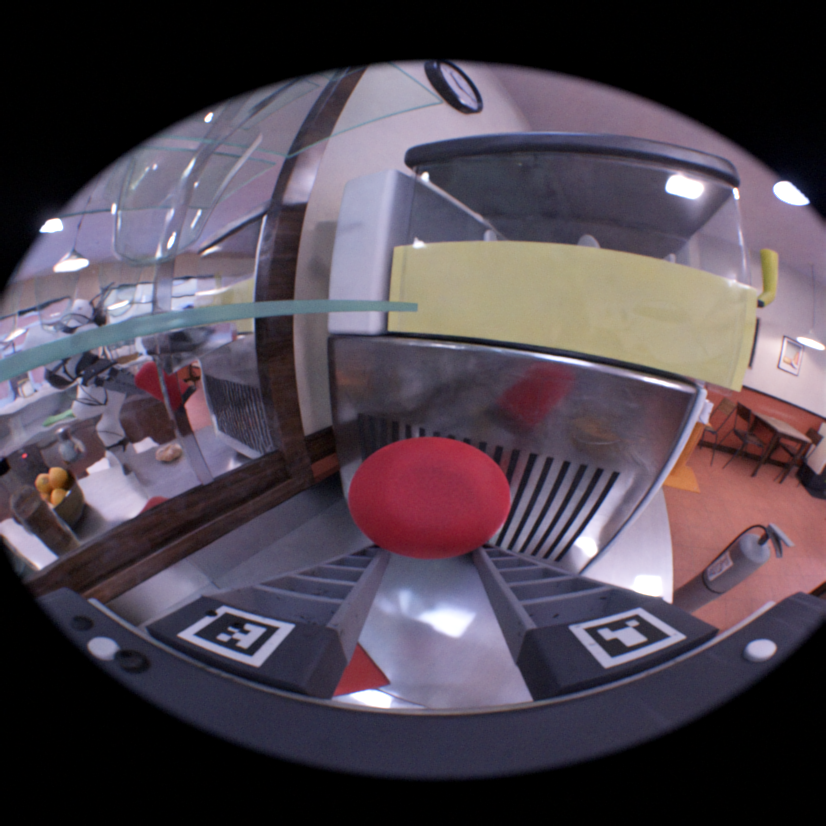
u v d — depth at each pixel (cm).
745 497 155.2
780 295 128.1
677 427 19.0
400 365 28.7
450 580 34.4
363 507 9.8
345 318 29.1
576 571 30.3
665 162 7.1
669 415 19.1
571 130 56.4
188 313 6.6
